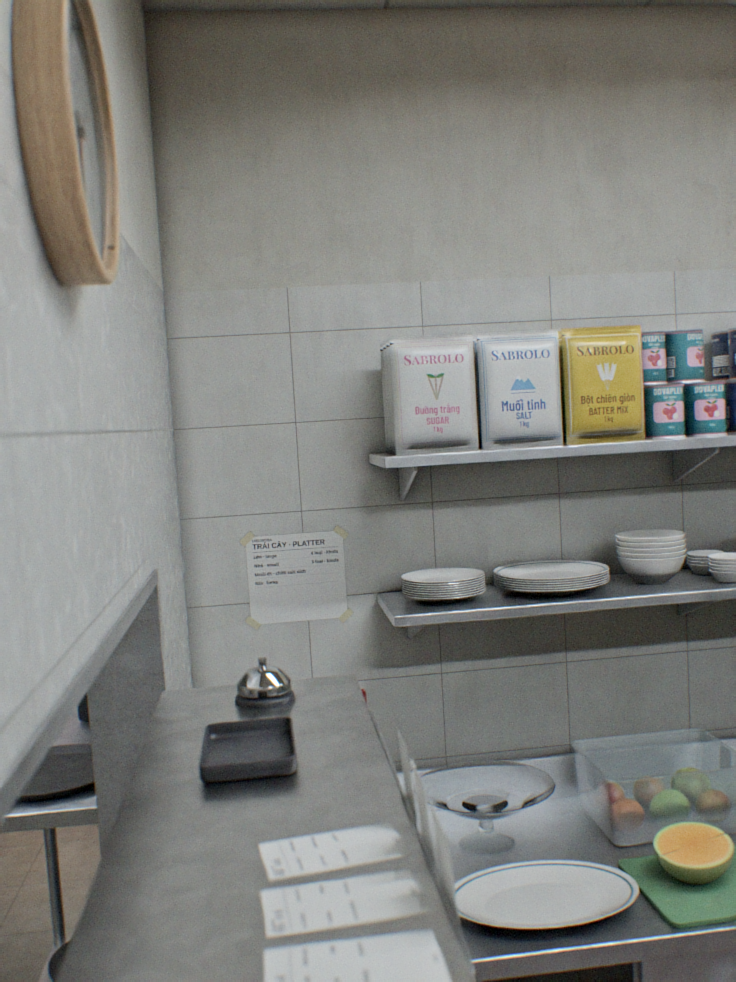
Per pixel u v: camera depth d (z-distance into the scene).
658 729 2.336
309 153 2.147
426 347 1.950
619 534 2.194
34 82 0.826
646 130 2.232
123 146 1.573
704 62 2.237
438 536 2.241
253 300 2.155
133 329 1.547
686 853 1.816
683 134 2.243
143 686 1.615
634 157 2.233
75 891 3.857
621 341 1.993
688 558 2.223
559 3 2.170
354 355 2.190
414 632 2.141
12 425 0.747
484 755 2.290
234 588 2.194
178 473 2.162
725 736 2.358
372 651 2.241
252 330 2.159
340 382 2.190
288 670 2.221
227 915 0.792
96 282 0.983
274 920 0.779
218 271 2.142
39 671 0.780
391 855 0.883
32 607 0.771
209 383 2.156
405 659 2.252
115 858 0.911
